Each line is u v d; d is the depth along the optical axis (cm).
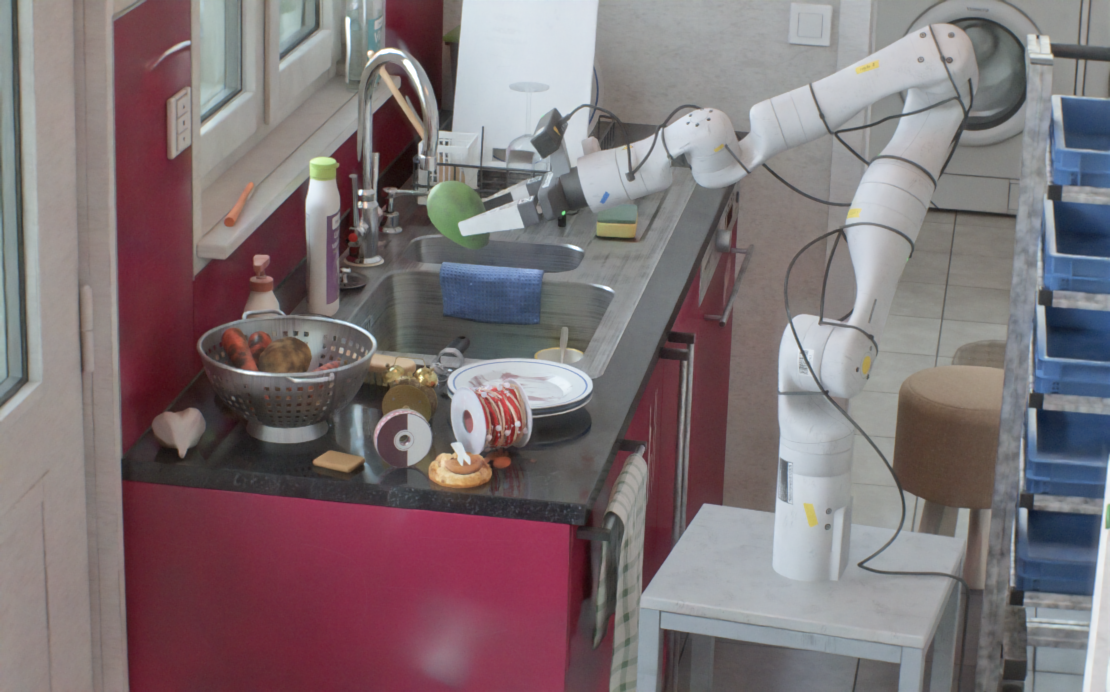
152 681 358.6
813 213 523.0
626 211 454.2
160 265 358.5
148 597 354.7
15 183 317.8
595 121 482.2
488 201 356.0
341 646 352.0
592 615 368.5
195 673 357.1
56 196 326.2
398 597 348.3
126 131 339.5
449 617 347.9
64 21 323.2
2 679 320.5
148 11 343.7
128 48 337.2
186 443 350.3
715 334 500.8
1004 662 466.4
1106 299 447.7
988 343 686.9
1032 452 463.7
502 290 427.1
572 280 426.2
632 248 443.6
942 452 526.6
